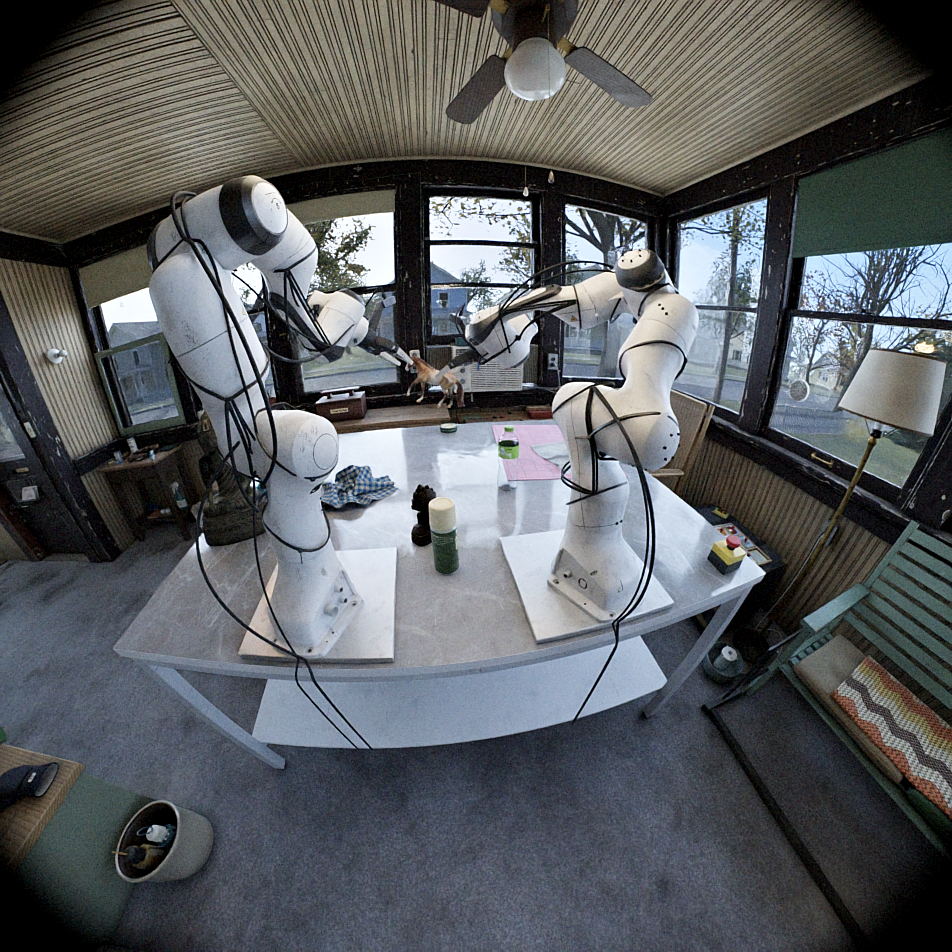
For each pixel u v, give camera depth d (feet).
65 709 2.249
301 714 2.756
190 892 1.235
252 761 2.569
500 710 3.020
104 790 1.299
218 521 2.311
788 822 1.612
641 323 1.562
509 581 2.172
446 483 3.488
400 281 5.984
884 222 1.788
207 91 1.884
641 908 1.389
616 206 5.644
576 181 5.246
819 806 1.662
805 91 1.615
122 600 4.383
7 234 2.323
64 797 0.987
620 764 2.764
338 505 2.969
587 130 3.563
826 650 2.203
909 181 1.397
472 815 2.370
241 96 2.134
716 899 1.301
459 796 2.572
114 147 2.059
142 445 6.160
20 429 3.350
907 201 1.491
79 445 4.598
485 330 2.365
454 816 2.356
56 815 0.894
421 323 6.487
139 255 4.188
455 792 2.615
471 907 1.539
